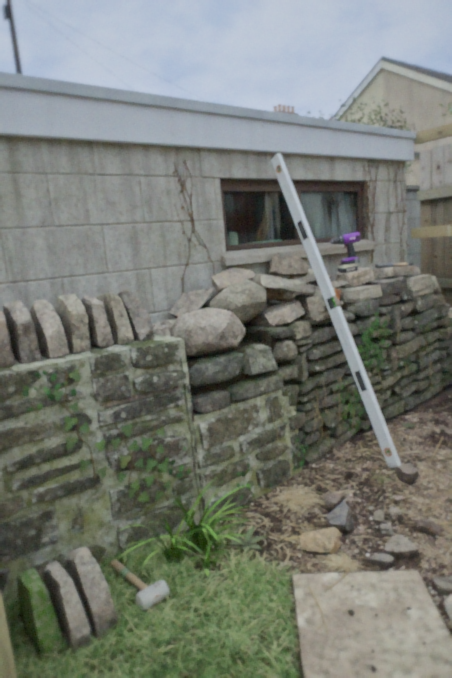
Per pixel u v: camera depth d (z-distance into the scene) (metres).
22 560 1.734
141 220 2.391
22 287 2.087
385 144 3.402
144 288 2.437
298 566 1.779
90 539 1.859
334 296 2.700
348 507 2.138
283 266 2.841
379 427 2.454
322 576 1.656
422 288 3.321
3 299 2.046
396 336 3.128
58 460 1.775
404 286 3.171
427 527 1.885
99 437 1.843
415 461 2.522
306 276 2.932
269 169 2.844
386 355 3.110
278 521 2.085
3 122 1.941
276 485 2.359
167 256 2.498
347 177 3.258
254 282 2.536
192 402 2.066
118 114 2.223
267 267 2.913
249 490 2.238
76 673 1.355
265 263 2.901
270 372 2.394
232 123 2.606
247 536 1.946
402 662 1.295
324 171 3.121
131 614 1.563
